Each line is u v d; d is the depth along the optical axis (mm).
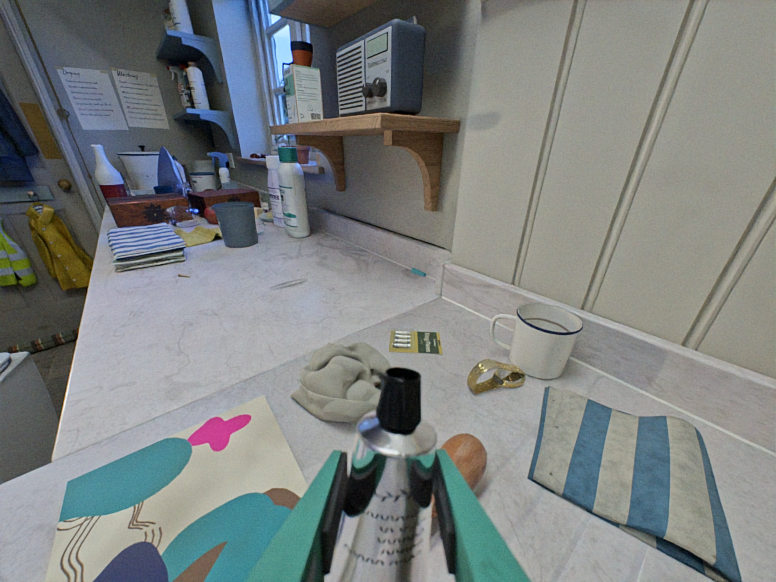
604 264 404
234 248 922
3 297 1842
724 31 280
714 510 250
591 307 432
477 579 56
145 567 224
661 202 344
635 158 353
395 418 84
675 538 233
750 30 270
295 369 426
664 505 252
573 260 433
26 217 1788
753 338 318
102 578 219
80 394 382
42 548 238
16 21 1469
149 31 1763
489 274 552
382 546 85
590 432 326
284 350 466
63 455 309
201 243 955
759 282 304
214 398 377
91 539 240
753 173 289
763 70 270
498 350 470
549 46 387
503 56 433
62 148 1708
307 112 700
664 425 315
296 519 72
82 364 433
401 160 730
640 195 357
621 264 390
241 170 1793
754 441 324
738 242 308
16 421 1019
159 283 686
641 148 348
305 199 991
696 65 298
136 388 392
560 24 372
